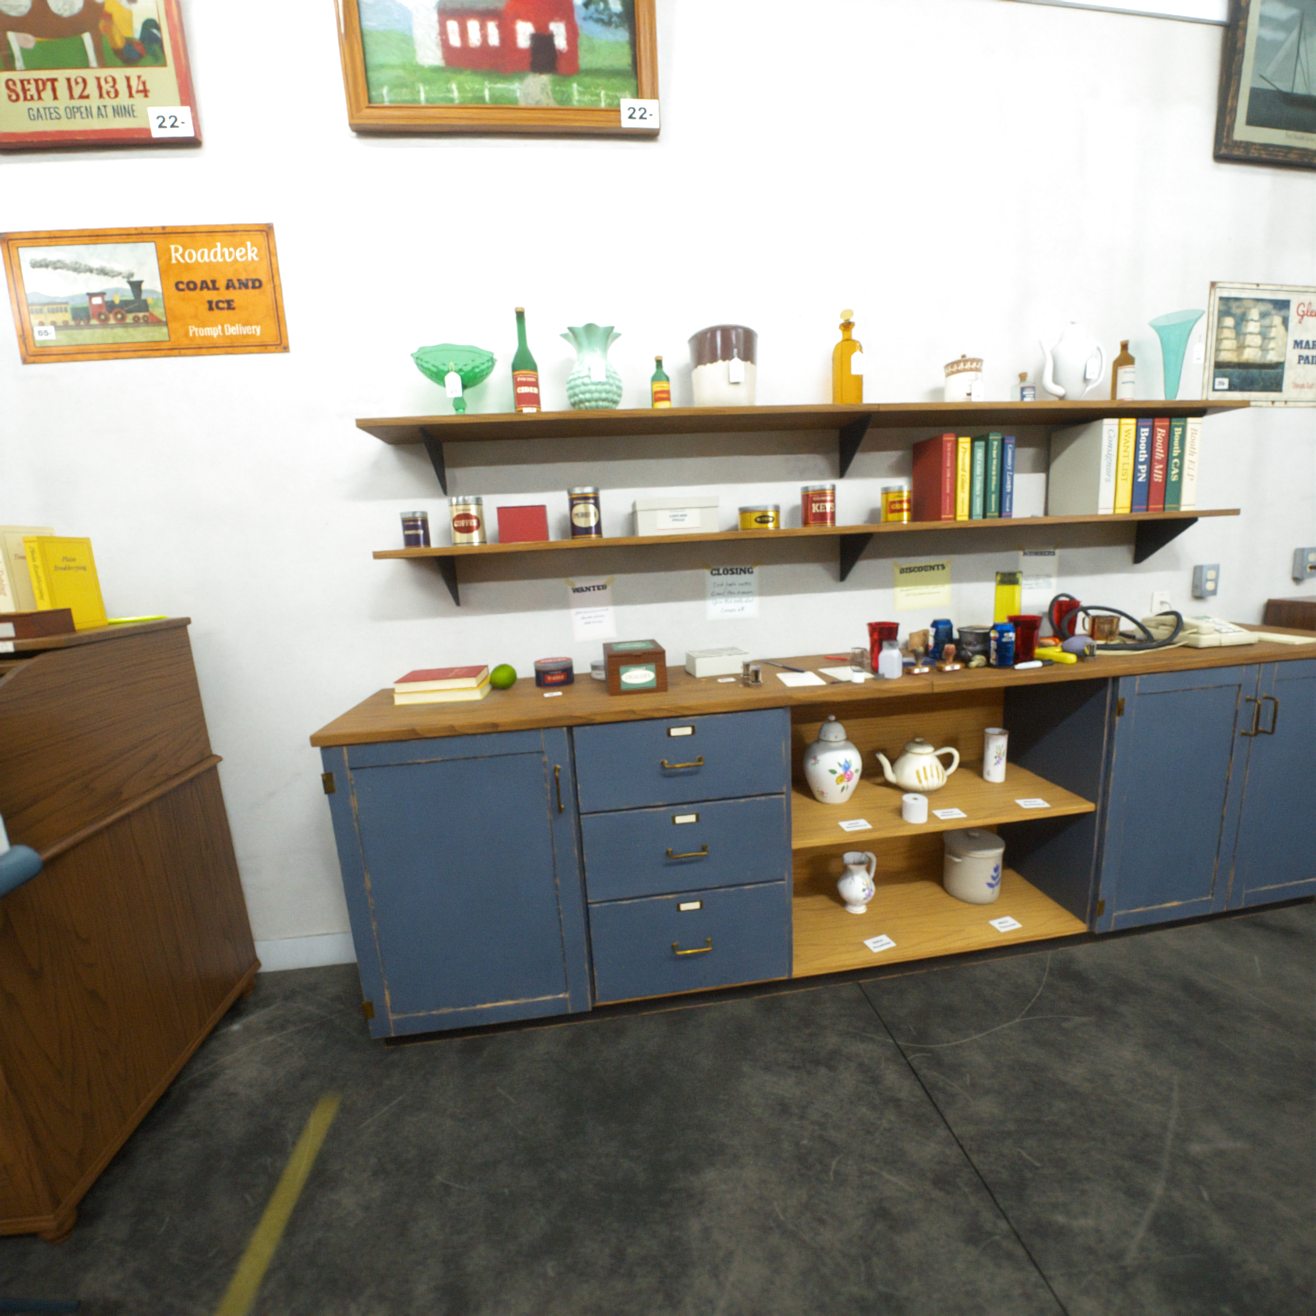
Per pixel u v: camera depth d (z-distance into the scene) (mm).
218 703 1691
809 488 1658
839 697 1421
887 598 1893
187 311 1512
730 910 1496
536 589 1750
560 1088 1379
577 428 1569
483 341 1619
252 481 1604
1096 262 1793
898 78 1633
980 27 1635
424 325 1593
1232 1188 1057
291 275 1532
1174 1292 912
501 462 1678
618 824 1418
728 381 1524
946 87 1652
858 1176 1142
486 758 1357
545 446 1686
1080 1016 1488
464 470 1669
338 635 1702
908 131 1661
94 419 1528
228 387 1558
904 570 1883
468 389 1635
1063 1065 1352
